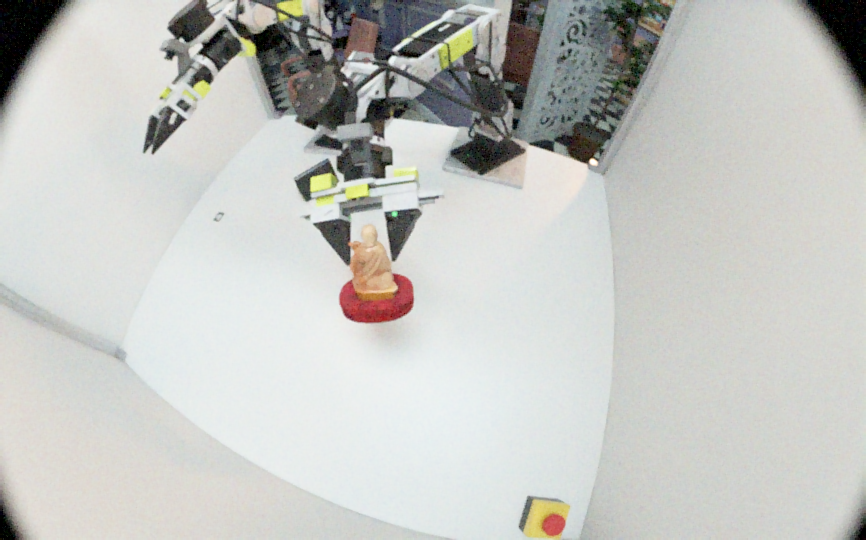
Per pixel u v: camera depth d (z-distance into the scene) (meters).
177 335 0.517
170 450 0.276
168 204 0.578
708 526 0.155
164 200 0.557
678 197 0.381
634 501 0.305
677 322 0.352
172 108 0.187
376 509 0.414
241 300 0.560
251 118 0.776
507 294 0.584
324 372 0.509
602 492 0.395
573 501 0.420
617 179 0.659
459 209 0.670
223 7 0.179
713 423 0.222
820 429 0.068
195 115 0.537
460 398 0.500
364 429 0.472
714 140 0.264
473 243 0.631
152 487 0.169
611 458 0.417
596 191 0.732
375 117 0.306
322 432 0.464
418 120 2.166
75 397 0.171
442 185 0.702
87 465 0.105
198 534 0.154
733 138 0.219
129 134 0.348
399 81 0.272
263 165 0.746
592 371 0.523
